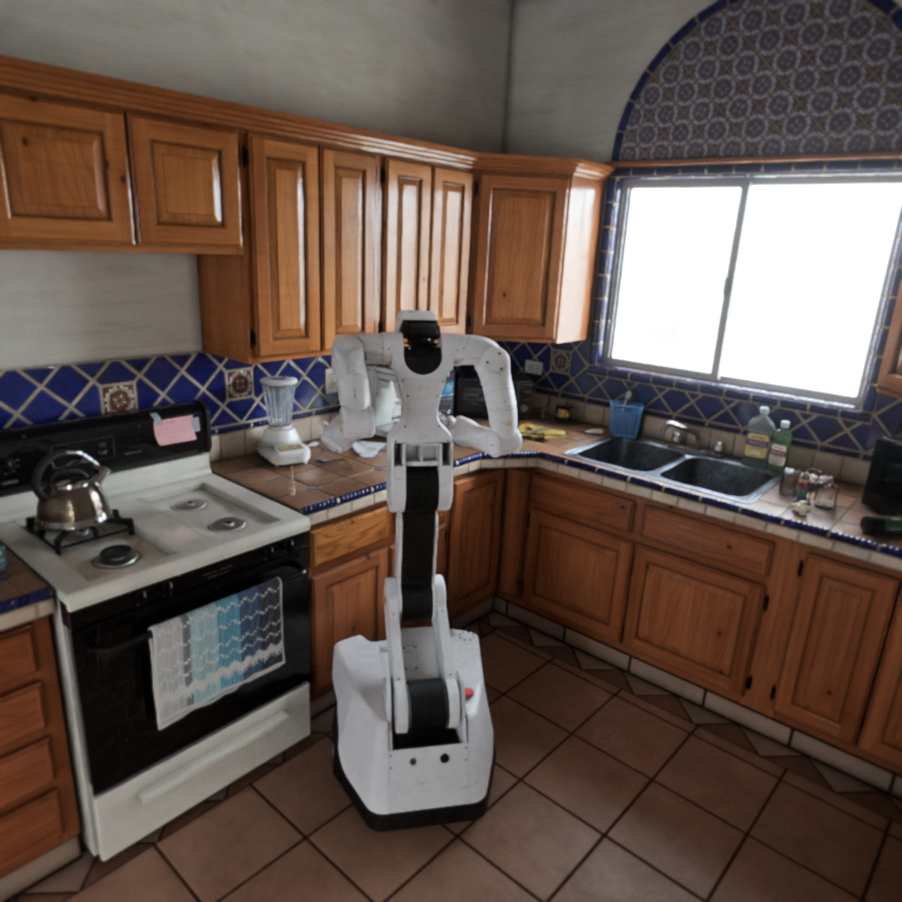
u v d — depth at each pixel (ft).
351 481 8.534
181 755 6.910
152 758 6.642
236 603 6.685
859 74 8.437
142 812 6.711
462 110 10.986
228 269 7.793
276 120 7.327
